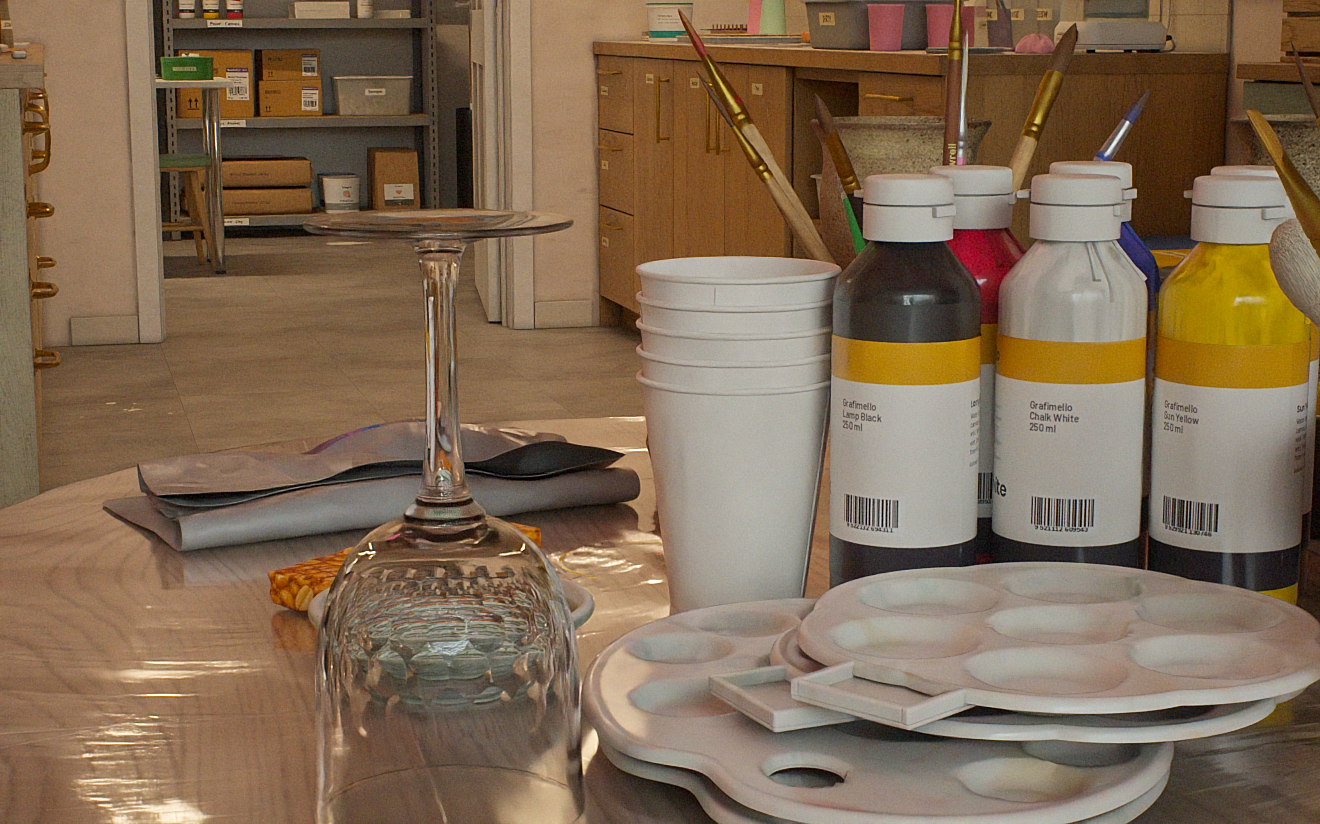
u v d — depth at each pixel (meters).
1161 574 0.749
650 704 0.690
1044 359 0.796
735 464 0.823
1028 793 0.614
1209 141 4.547
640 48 6.548
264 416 5.634
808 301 0.820
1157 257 4.084
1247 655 0.668
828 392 0.836
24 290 3.706
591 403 5.818
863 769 0.615
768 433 0.821
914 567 0.804
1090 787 0.600
